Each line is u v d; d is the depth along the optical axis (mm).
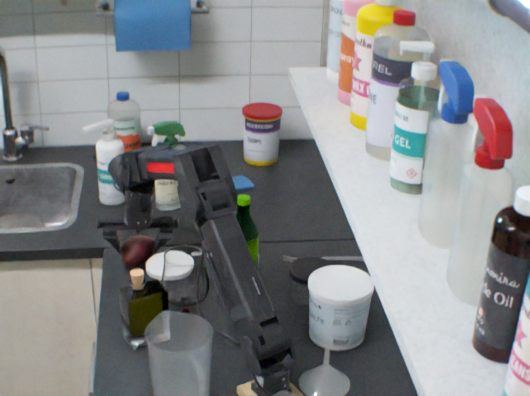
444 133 1425
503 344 876
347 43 1458
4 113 2304
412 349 910
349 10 1427
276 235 2046
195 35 2343
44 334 2106
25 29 2268
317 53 2414
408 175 1202
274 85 2450
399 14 1217
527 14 569
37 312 2070
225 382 1576
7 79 2255
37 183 2355
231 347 1667
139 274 1590
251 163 2376
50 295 2049
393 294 1000
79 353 2149
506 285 843
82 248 1970
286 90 2463
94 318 2099
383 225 1142
